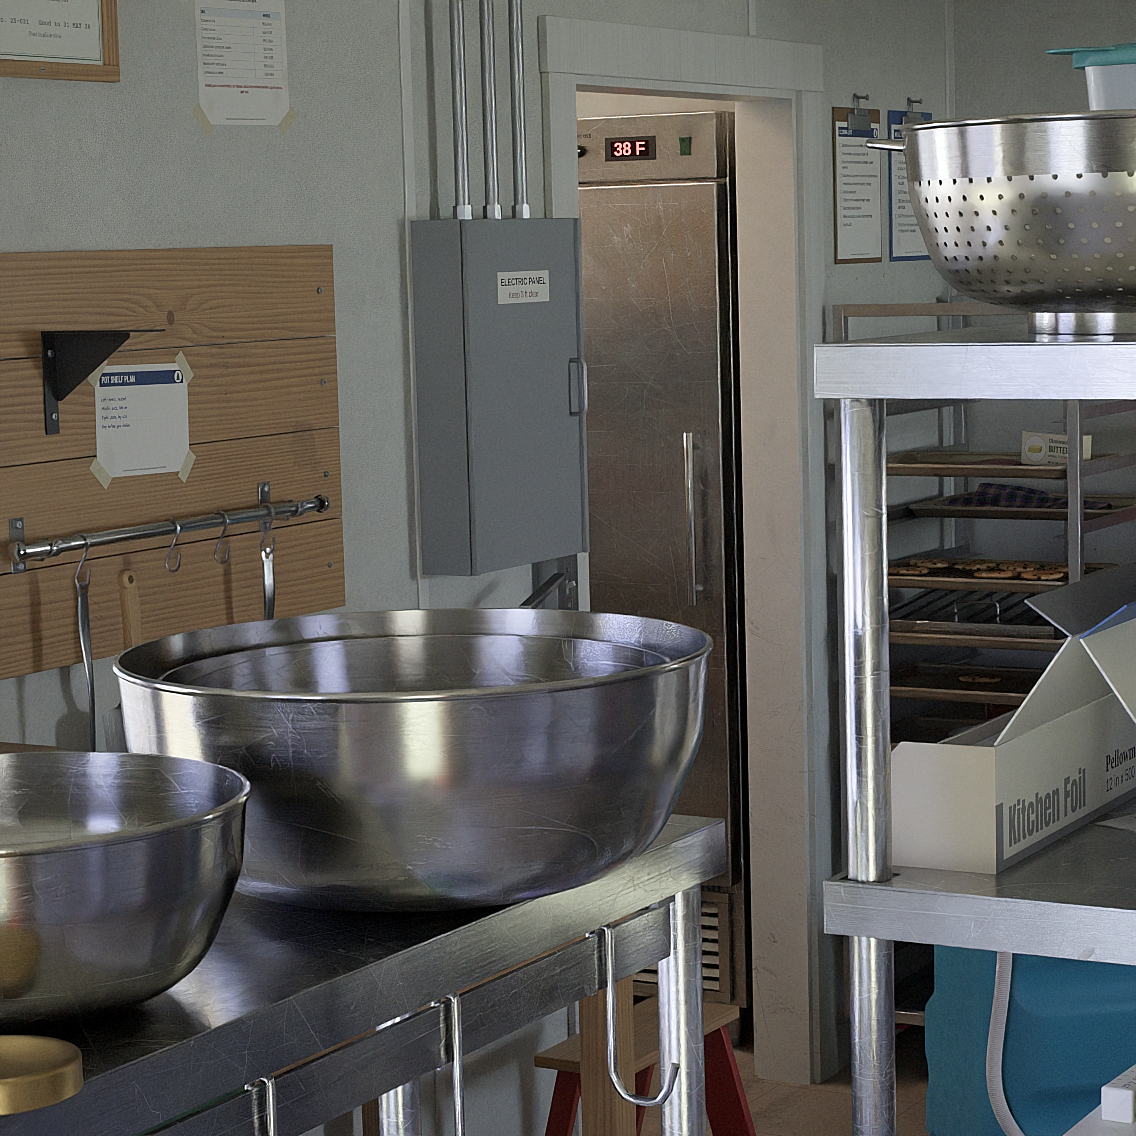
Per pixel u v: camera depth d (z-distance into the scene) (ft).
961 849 5.319
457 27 14.840
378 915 4.531
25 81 12.222
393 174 14.677
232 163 13.500
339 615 5.171
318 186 14.109
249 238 13.635
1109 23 20.242
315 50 14.048
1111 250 5.004
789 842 19.298
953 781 5.311
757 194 18.868
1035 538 20.960
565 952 4.818
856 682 5.224
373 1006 4.237
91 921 3.760
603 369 19.956
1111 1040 17.012
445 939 4.403
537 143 15.904
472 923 4.470
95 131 12.631
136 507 12.862
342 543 14.276
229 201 13.490
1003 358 4.984
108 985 3.828
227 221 13.482
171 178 13.106
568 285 15.605
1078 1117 17.117
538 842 4.371
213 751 4.353
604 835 4.452
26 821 4.388
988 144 5.061
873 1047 5.296
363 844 4.319
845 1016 19.556
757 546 19.164
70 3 12.425
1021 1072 16.993
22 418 12.179
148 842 3.794
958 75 20.849
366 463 14.555
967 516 19.756
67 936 3.751
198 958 3.988
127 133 12.823
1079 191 4.978
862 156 19.596
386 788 4.269
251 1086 4.089
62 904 3.735
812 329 18.932
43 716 12.464
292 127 13.904
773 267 18.870
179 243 13.173
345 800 4.283
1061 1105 17.079
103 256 12.604
